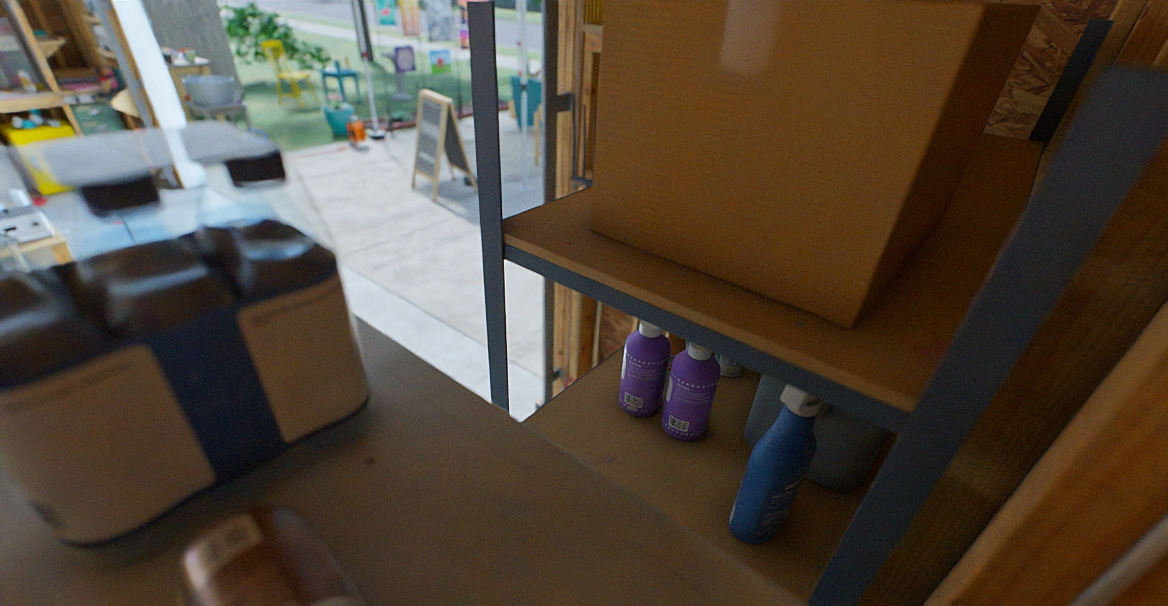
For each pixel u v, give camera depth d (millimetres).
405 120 7740
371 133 7008
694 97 465
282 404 346
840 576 490
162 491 308
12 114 5236
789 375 440
